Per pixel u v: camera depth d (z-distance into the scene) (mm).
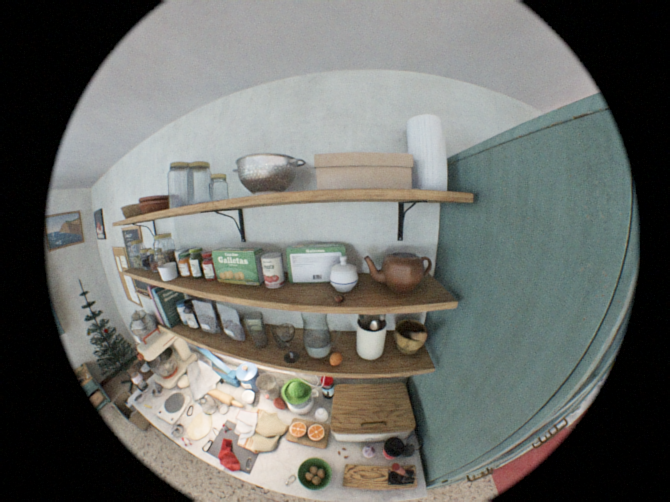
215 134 567
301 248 539
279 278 527
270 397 651
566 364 88
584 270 96
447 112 487
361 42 341
